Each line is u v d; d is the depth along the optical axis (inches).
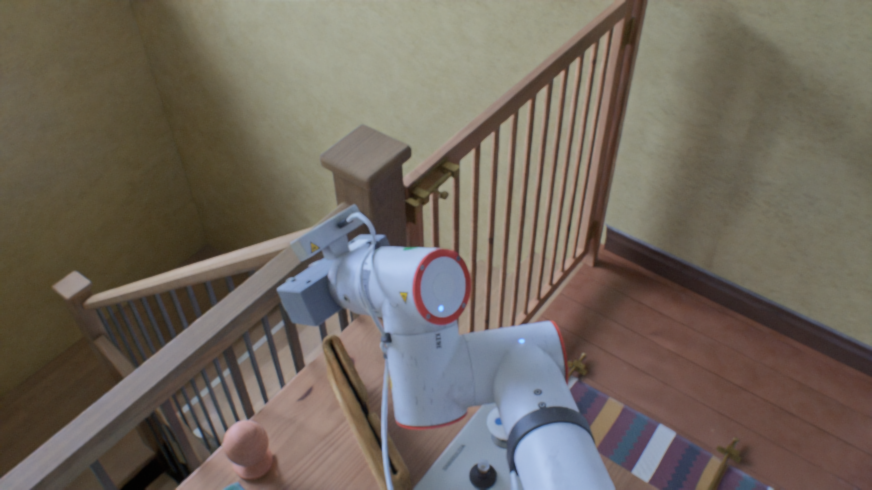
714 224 84.04
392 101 106.03
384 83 104.83
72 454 35.16
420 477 42.47
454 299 31.31
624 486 41.92
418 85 100.76
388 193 46.34
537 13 82.16
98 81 136.78
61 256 146.51
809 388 81.22
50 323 151.24
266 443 41.50
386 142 45.61
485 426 42.36
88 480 136.59
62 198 141.15
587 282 92.24
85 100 136.30
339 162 44.37
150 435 137.36
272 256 60.96
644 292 90.99
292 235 59.57
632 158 85.73
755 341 85.68
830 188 72.99
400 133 109.12
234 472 42.84
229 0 115.99
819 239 76.98
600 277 92.78
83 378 152.08
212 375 143.57
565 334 86.74
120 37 136.57
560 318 88.39
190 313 163.49
